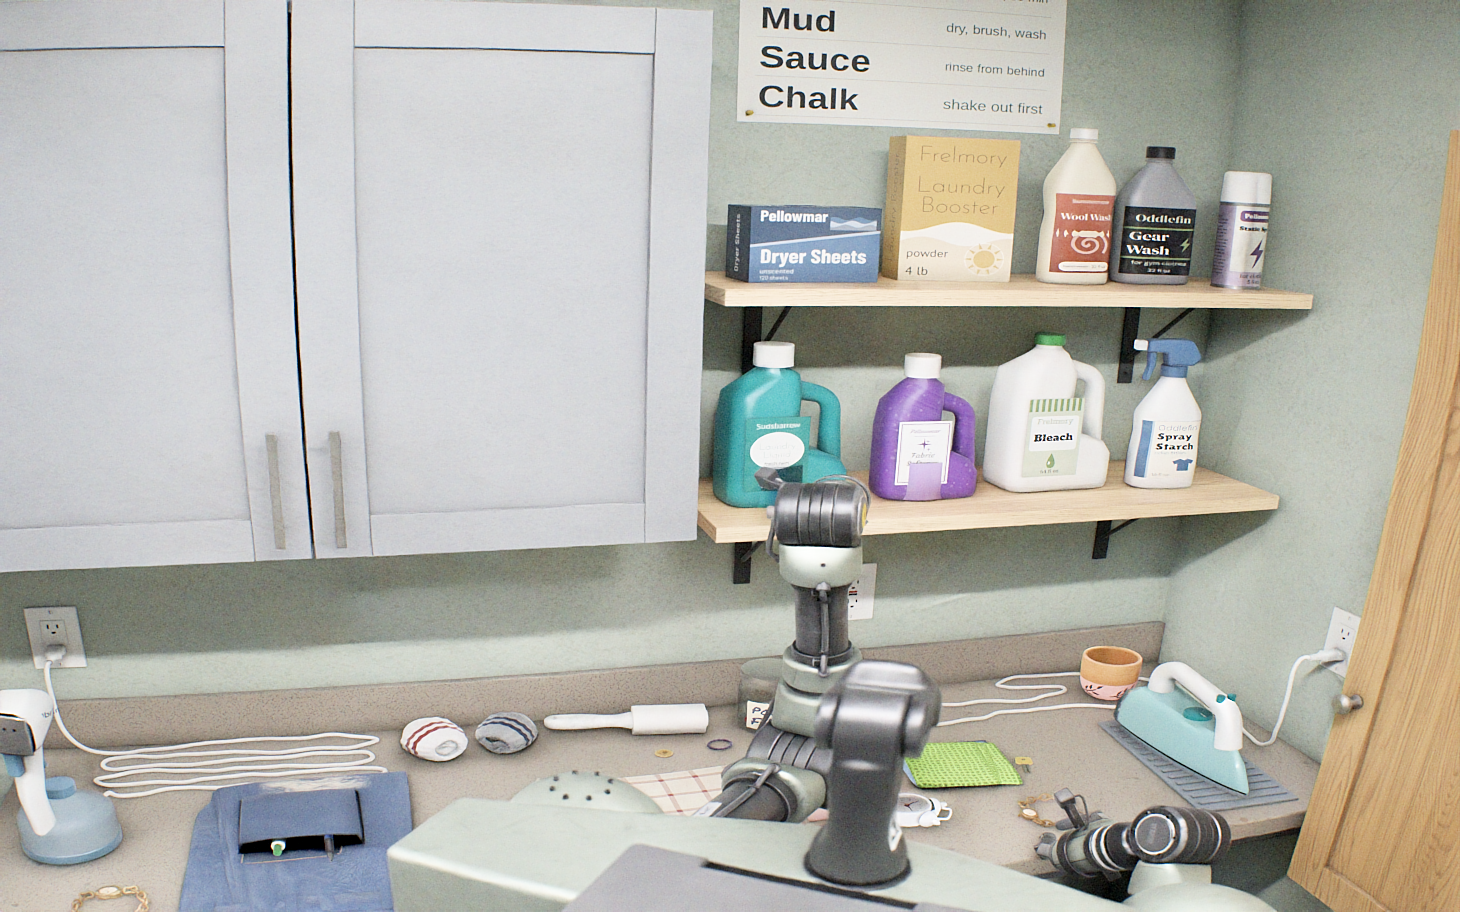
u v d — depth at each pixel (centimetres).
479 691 180.5
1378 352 159.8
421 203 129.2
